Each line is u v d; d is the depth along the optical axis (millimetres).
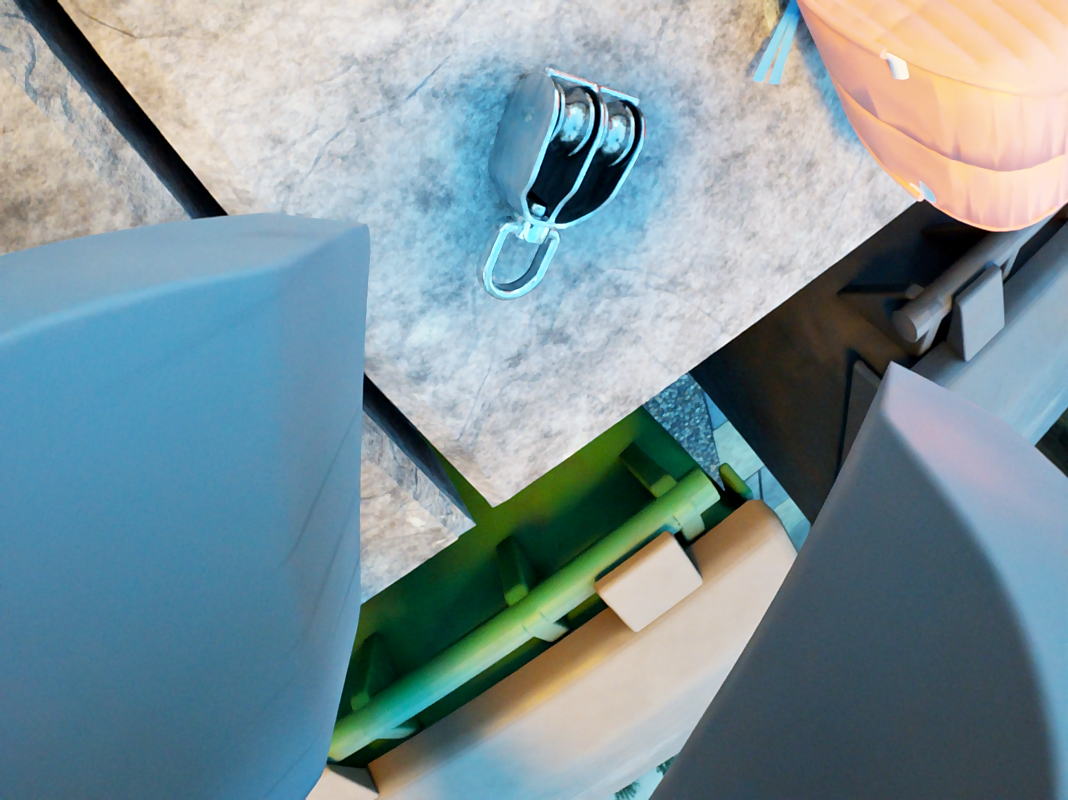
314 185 210
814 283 584
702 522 475
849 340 552
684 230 307
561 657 480
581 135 216
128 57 153
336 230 59
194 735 52
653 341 351
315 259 52
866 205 365
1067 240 493
